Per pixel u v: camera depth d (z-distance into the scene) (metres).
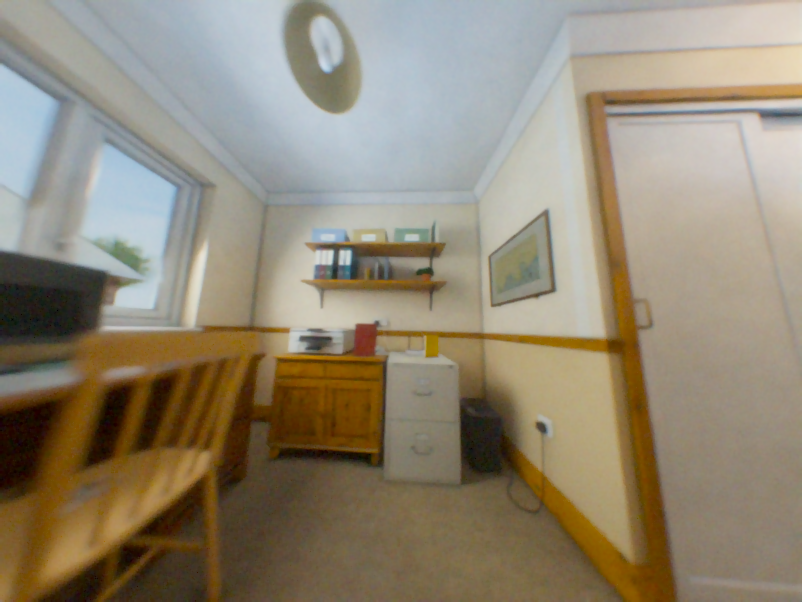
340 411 1.186
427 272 1.579
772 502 0.612
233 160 1.505
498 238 1.440
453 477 1.034
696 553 0.604
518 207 1.202
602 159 0.757
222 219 1.484
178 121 1.172
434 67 0.953
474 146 1.355
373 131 1.271
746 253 0.721
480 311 1.699
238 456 1.002
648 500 0.594
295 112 1.170
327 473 1.087
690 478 0.632
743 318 0.691
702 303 0.705
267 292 1.827
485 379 1.603
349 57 0.815
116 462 0.366
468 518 0.848
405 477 1.047
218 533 0.760
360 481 1.036
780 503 0.611
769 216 0.728
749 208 0.744
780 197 0.736
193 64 0.966
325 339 1.442
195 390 0.782
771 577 0.586
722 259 0.723
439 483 1.033
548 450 0.924
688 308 0.705
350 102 0.919
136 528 0.400
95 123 0.934
